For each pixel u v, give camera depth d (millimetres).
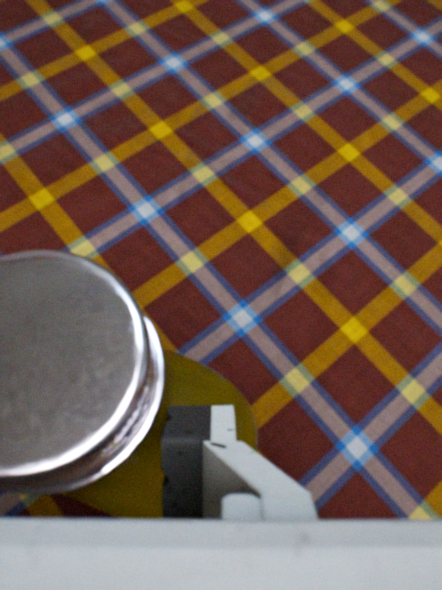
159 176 313
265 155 327
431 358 275
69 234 291
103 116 331
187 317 275
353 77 365
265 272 290
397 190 323
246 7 389
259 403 258
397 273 297
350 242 303
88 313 76
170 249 292
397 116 351
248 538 52
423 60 379
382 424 258
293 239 301
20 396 70
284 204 312
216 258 292
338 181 323
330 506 239
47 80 341
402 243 306
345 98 355
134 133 326
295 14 390
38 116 327
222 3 389
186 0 387
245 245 297
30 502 230
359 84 362
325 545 51
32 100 332
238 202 310
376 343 277
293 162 326
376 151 336
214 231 299
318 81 360
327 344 274
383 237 307
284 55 369
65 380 72
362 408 261
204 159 322
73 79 343
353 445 252
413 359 274
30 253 80
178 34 370
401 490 245
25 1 373
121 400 71
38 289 77
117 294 78
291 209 310
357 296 288
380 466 249
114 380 72
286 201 313
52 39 358
